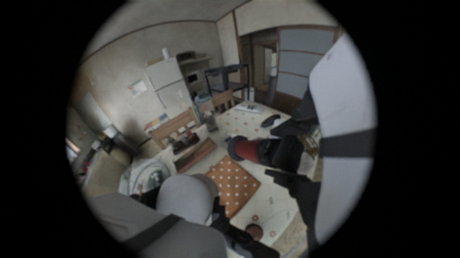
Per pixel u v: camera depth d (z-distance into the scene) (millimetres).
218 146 455
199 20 1013
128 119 1197
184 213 55
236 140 199
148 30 643
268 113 598
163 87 1061
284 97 1324
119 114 1014
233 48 1492
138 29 510
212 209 56
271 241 95
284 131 74
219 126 583
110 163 617
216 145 463
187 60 1248
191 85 1539
